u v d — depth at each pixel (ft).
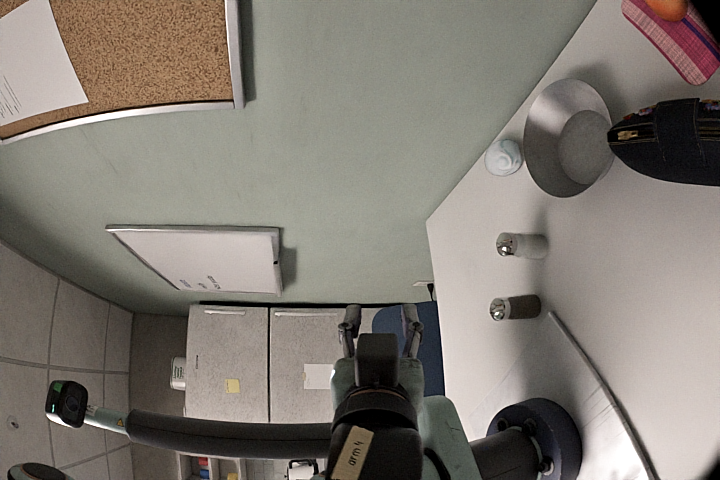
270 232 2.584
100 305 5.161
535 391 1.097
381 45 1.044
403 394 0.477
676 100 0.302
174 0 0.704
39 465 0.308
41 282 3.237
